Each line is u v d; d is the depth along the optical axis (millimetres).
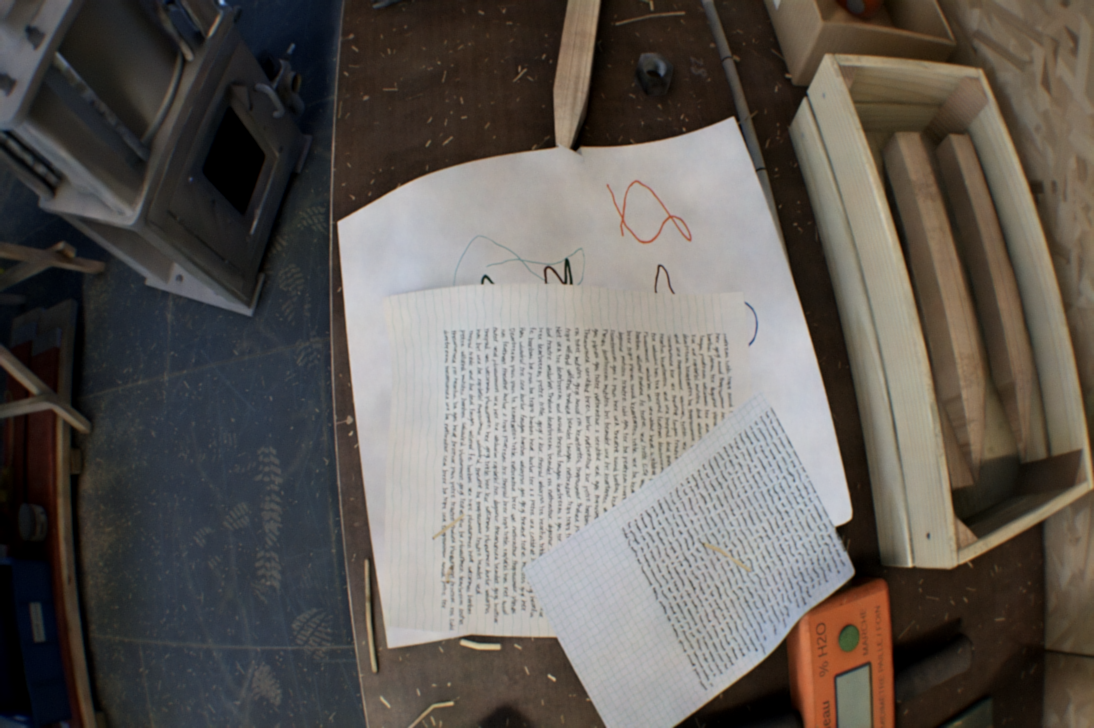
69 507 1176
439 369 424
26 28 466
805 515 388
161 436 1255
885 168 431
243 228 1187
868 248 369
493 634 395
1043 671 361
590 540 401
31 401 1049
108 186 747
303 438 1243
